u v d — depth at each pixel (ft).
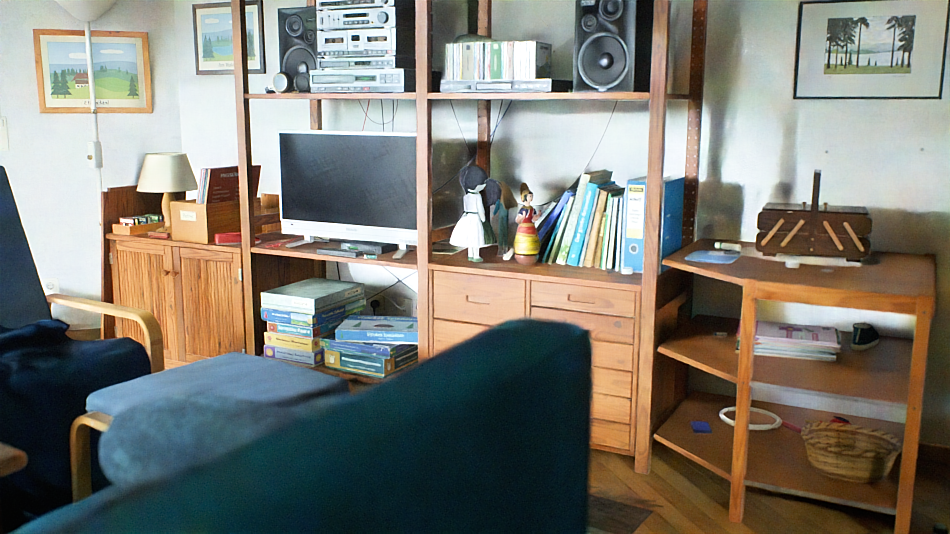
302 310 11.540
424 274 10.453
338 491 2.782
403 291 13.021
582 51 9.440
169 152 13.199
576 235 10.178
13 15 13.603
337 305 11.943
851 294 7.597
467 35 10.136
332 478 2.827
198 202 12.207
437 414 3.415
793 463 8.688
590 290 9.477
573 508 4.720
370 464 2.950
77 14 13.142
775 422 9.811
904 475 7.633
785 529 8.293
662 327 10.106
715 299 10.825
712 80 10.415
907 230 9.686
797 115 10.031
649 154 8.922
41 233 14.279
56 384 8.613
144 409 5.626
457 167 12.245
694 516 8.546
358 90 10.784
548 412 4.280
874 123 9.668
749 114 10.278
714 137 10.512
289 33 11.629
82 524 2.832
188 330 12.650
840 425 8.778
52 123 14.035
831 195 9.998
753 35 10.115
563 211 10.208
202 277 12.343
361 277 13.347
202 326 12.502
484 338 4.484
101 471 8.885
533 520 4.225
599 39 9.325
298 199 11.757
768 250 9.178
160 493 2.738
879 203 9.775
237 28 11.193
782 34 9.966
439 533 3.363
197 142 14.493
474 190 10.337
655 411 10.172
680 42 10.519
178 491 2.704
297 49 11.616
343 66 10.841
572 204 10.176
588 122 11.230
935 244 9.577
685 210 10.408
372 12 10.516
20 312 10.132
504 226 10.923
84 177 14.317
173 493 2.691
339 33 10.787
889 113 9.582
